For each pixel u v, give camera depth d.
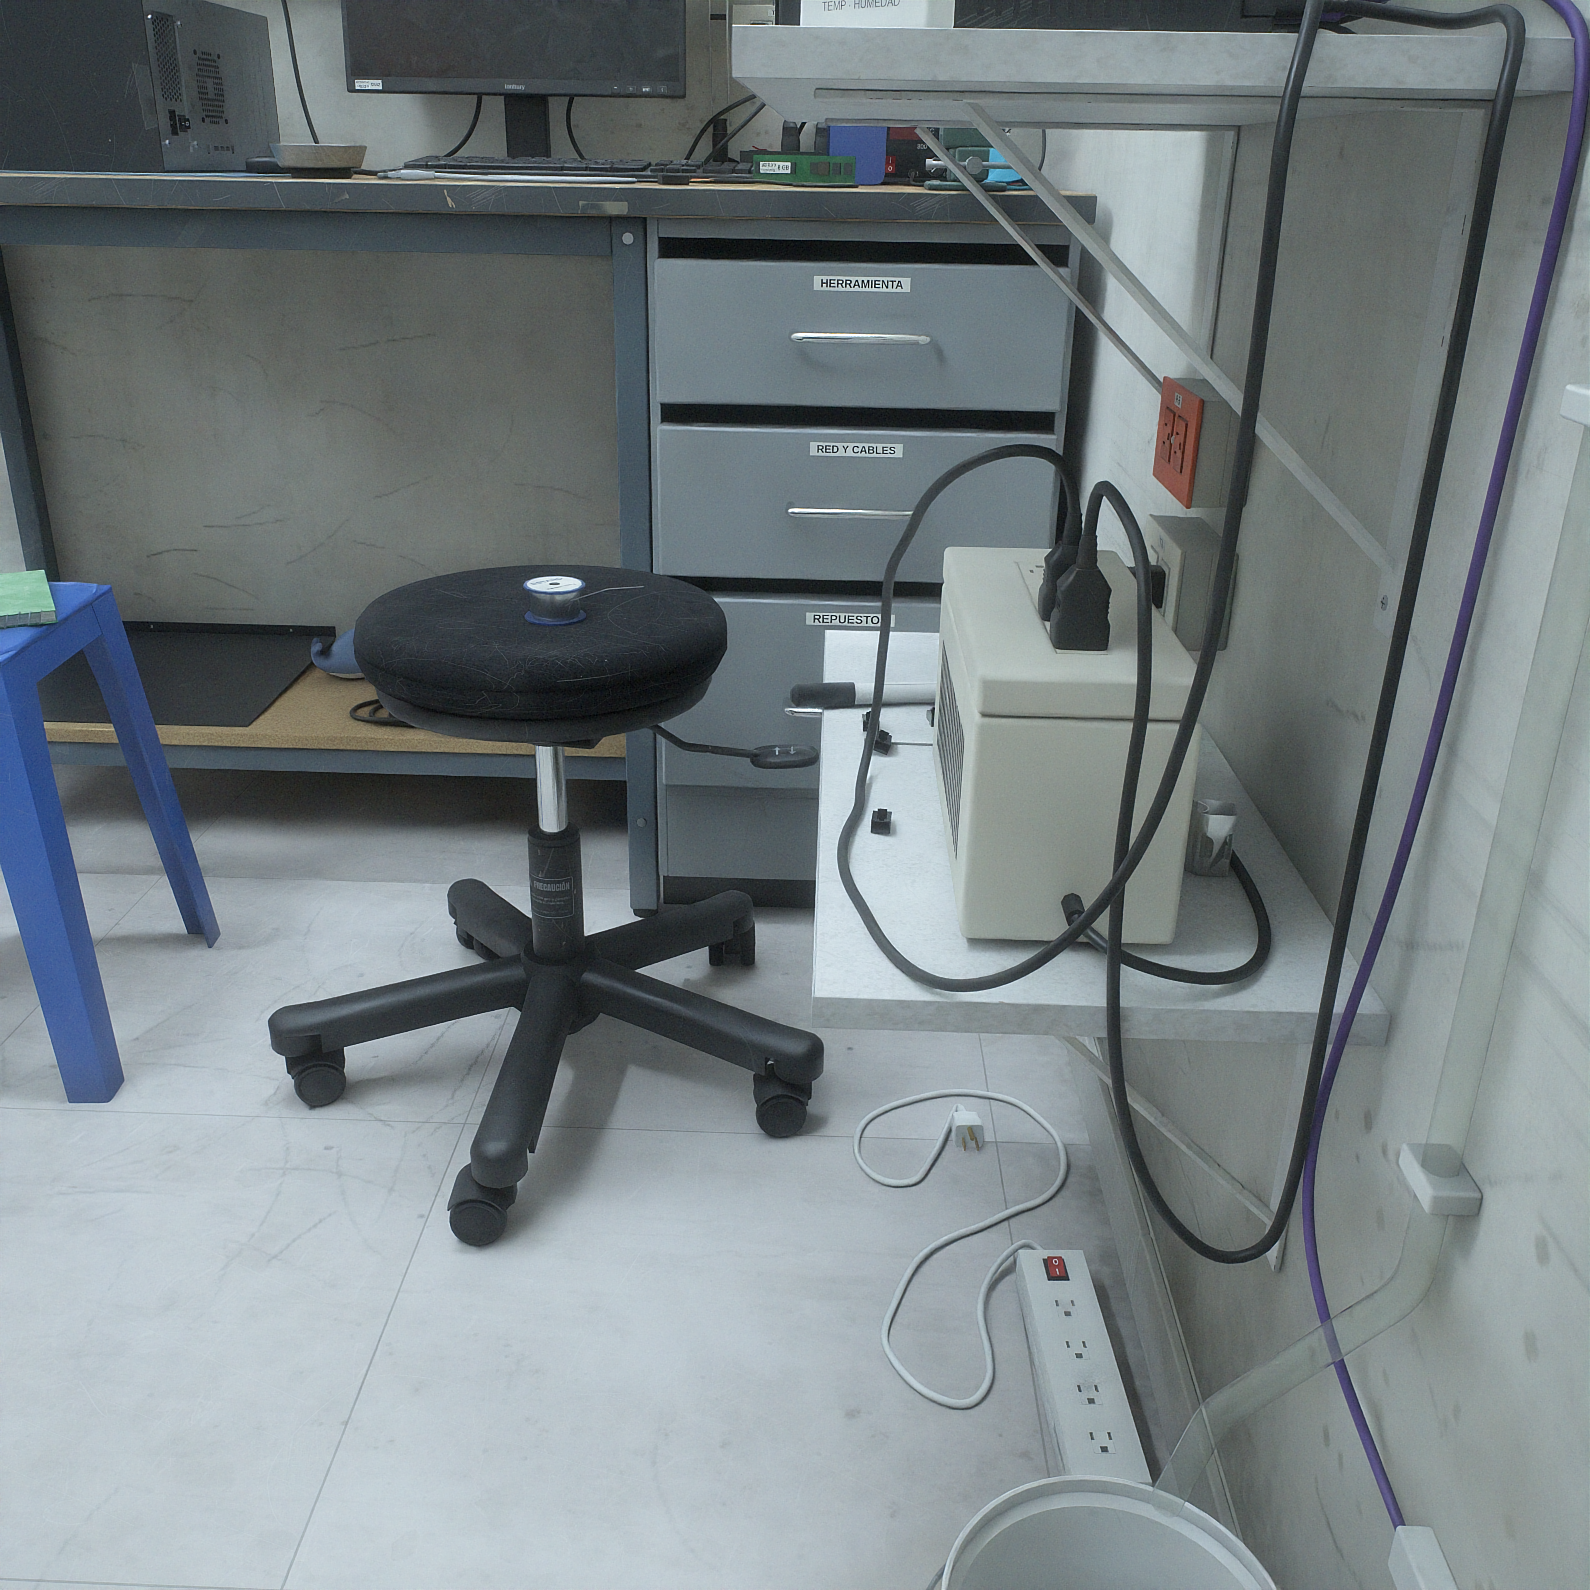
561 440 2.249
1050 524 1.638
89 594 1.553
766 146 2.081
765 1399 1.141
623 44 1.894
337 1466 1.076
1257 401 0.590
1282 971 0.754
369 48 1.906
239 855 2.011
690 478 1.628
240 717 2.008
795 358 1.575
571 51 1.899
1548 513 0.576
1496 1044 0.607
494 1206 1.280
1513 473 0.606
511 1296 1.240
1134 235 1.399
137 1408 1.122
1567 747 0.556
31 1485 1.056
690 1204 1.353
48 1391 1.136
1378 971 0.737
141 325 2.204
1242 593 0.999
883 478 1.621
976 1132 1.432
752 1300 1.240
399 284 2.169
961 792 0.779
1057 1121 1.480
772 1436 1.108
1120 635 0.770
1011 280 1.537
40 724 1.412
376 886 1.932
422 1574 0.995
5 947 1.768
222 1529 1.025
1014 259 2.020
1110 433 1.492
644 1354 1.182
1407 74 0.559
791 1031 1.439
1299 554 0.880
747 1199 1.361
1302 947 0.777
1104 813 0.734
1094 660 0.730
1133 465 1.373
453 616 1.319
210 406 2.247
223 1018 1.631
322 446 2.265
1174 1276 1.131
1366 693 0.764
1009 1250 1.279
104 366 2.230
